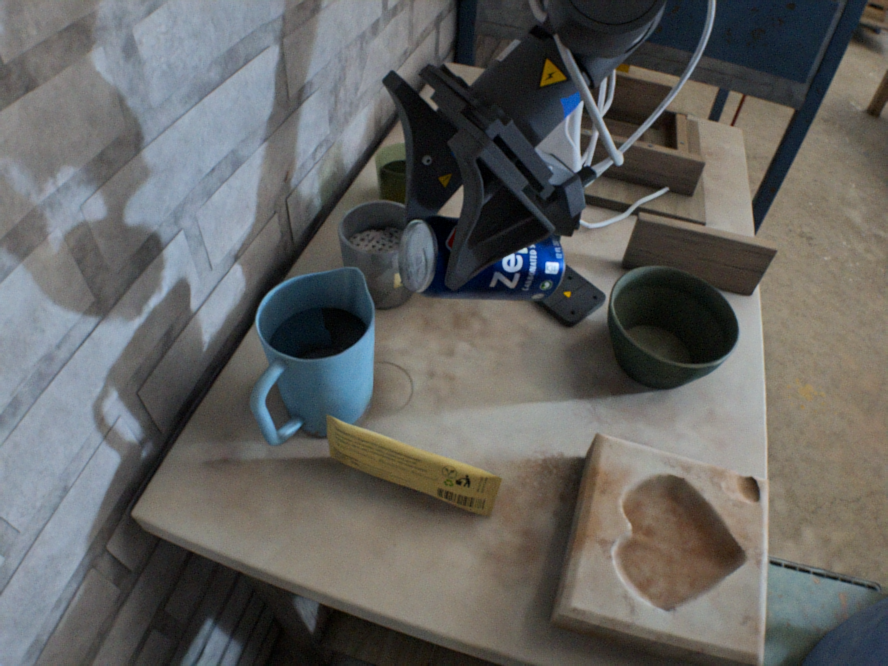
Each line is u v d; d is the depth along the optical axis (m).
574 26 0.274
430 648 0.957
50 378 0.404
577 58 0.331
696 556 0.481
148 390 0.525
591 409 0.603
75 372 0.425
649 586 0.463
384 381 0.617
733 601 0.436
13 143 0.316
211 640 0.803
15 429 0.378
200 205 0.533
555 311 0.673
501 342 0.655
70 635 0.480
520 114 0.340
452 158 0.416
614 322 0.582
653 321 0.667
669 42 1.010
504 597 0.480
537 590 0.485
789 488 1.379
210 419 0.579
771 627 0.609
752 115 2.599
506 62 0.340
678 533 0.495
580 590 0.443
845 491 1.373
